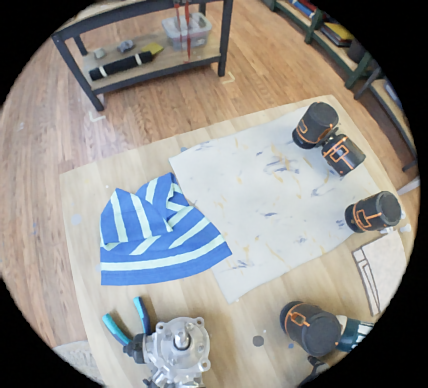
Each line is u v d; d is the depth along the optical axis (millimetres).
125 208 448
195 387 258
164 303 391
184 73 1777
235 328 375
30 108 1669
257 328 374
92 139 1530
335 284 401
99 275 407
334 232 439
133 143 1514
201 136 526
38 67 1899
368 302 383
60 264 1205
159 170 492
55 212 1325
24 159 1475
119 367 344
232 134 527
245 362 351
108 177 485
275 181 482
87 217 450
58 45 993
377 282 390
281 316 377
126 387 328
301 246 429
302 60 1877
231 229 442
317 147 506
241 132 529
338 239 433
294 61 1866
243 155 506
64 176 486
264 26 2088
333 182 482
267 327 375
